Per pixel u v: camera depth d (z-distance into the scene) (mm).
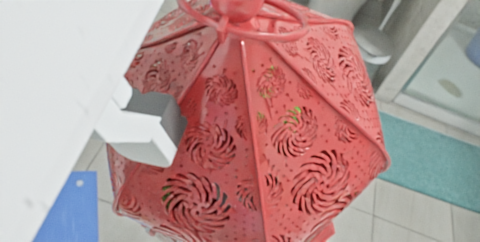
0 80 65
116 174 163
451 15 1816
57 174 79
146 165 153
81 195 1435
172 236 168
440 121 2223
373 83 2256
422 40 1918
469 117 2183
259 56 130
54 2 72
